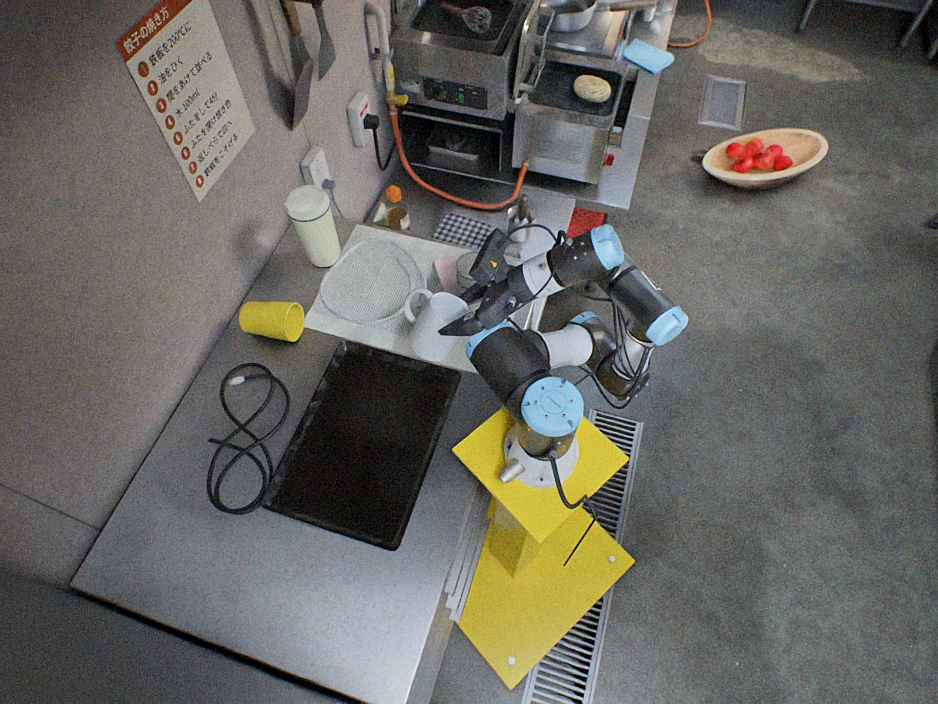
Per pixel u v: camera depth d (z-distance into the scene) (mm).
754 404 1980
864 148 2620
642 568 1716
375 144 1599
